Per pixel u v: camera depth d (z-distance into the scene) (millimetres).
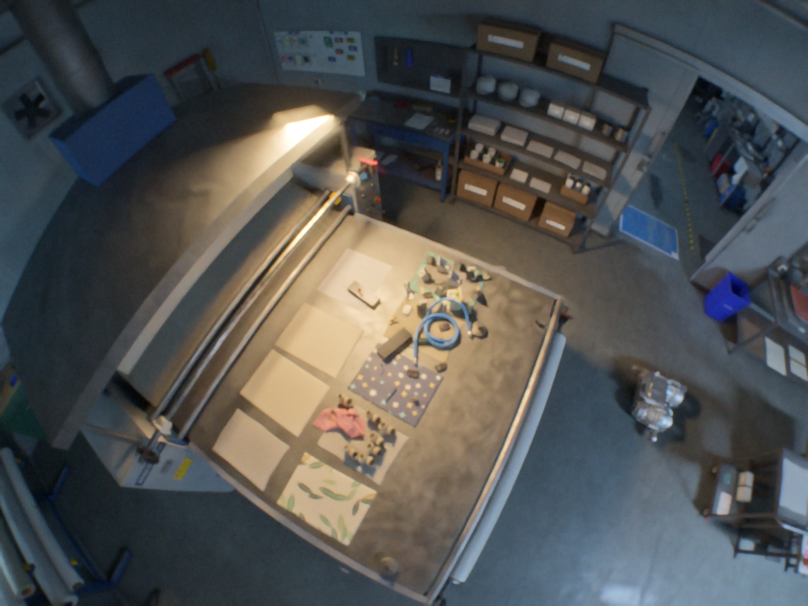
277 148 1337
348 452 1506
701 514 1873
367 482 1469
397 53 2830
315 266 2106
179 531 2006
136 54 2017
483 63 2576
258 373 1755
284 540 2045
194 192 1123
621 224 3510
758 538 1609
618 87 1887
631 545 1865
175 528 2015
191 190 1116
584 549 1912
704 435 2230
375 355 1799
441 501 1414
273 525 2101
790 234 1856
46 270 890
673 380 2346
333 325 1895
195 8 2236
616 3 1559
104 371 889
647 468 2171
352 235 2225
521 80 2542
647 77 1852
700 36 1372
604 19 1713
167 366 1635
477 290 1974
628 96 1816
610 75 2026
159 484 1375
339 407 1661
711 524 1805
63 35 528
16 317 908
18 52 1087
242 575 1873
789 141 2612
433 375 1735
